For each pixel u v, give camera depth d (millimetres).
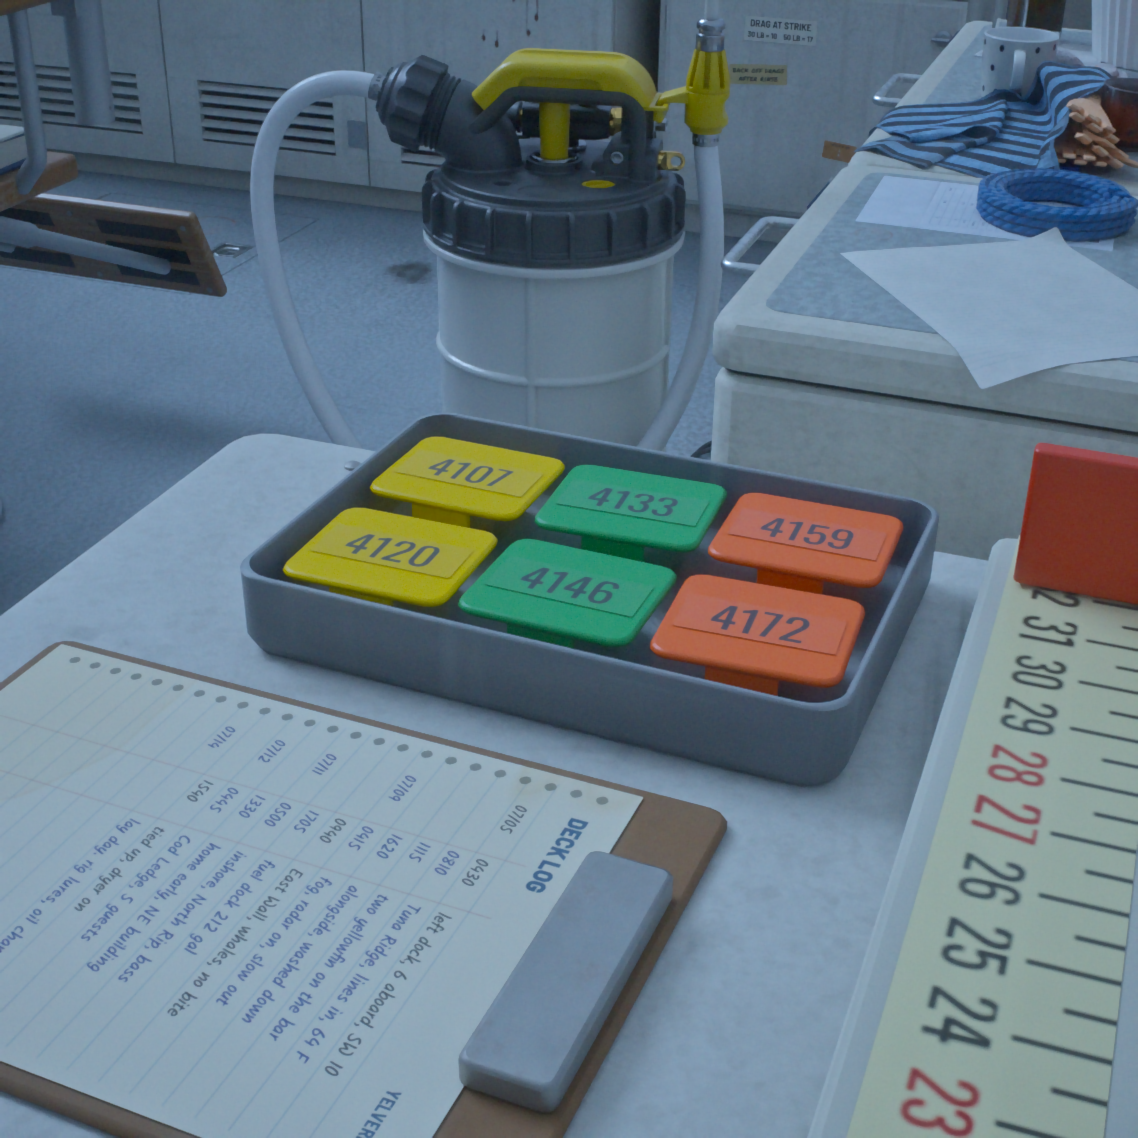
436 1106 351
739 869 429
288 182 3692
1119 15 2104
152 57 3633
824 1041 375
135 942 395
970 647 494
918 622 541
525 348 1652
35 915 403
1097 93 1760
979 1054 348
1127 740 451
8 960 389
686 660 472
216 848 427
